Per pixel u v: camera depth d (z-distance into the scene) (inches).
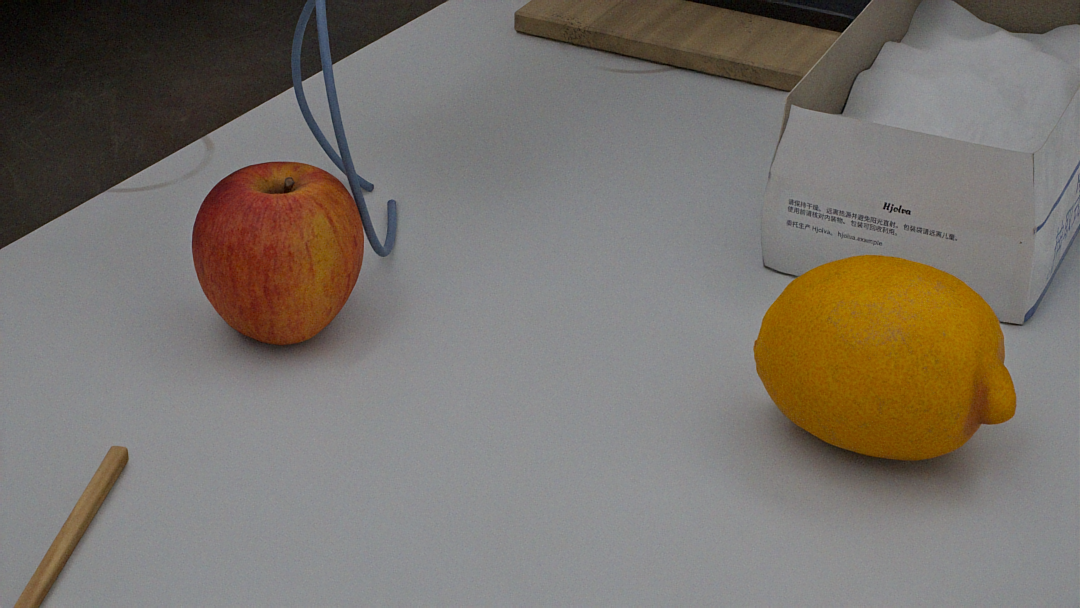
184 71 113.78
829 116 35.44
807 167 35.79
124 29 118.37
